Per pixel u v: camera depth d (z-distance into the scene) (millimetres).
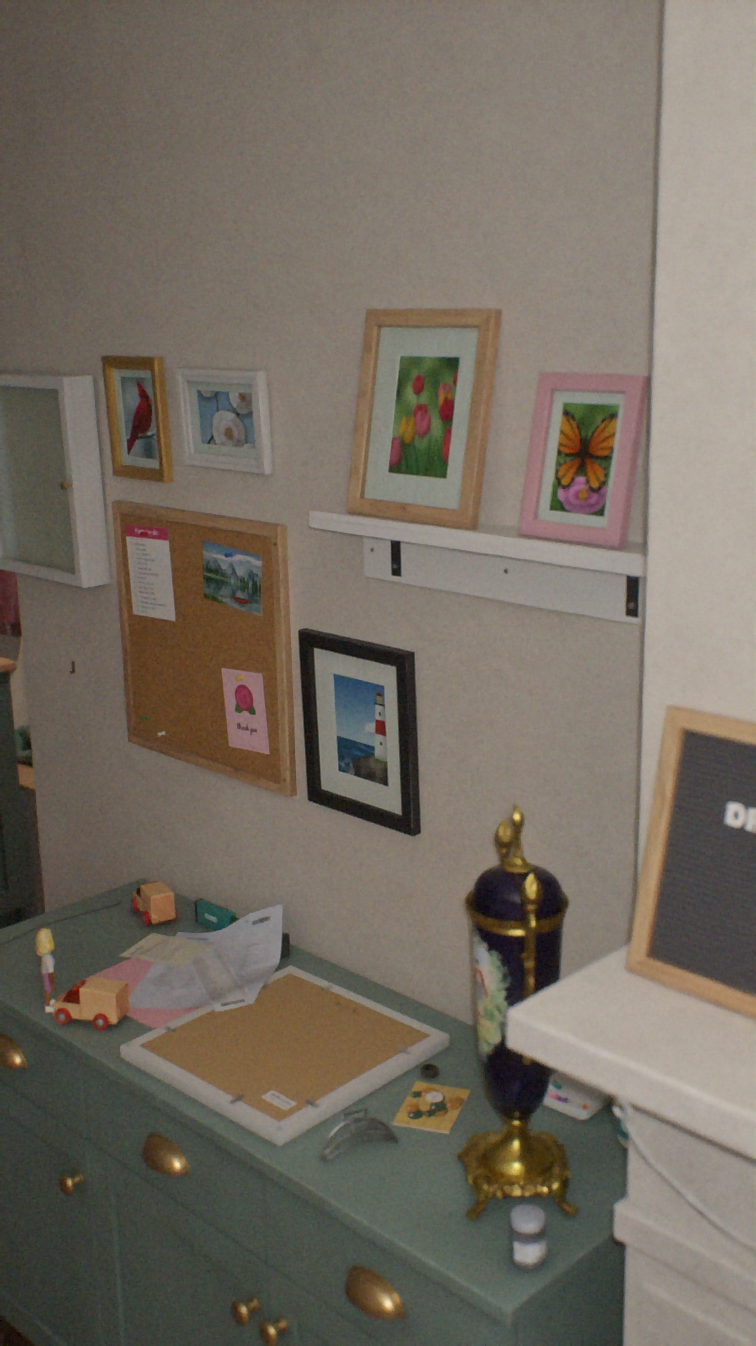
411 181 1984
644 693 1432
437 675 2141
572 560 1774
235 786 2552
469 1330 1675
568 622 1944
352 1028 2169
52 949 2252
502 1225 1744
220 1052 2109
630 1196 1485
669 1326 1475
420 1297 1728
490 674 2065
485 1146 1803
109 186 2461
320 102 2075
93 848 2938
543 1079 1743
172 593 2546
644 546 1810
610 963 1441
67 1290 2411
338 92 2047
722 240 1274
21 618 2956
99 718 2823
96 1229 2278
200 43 2229
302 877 2469
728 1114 1192
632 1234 1477
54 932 2561
